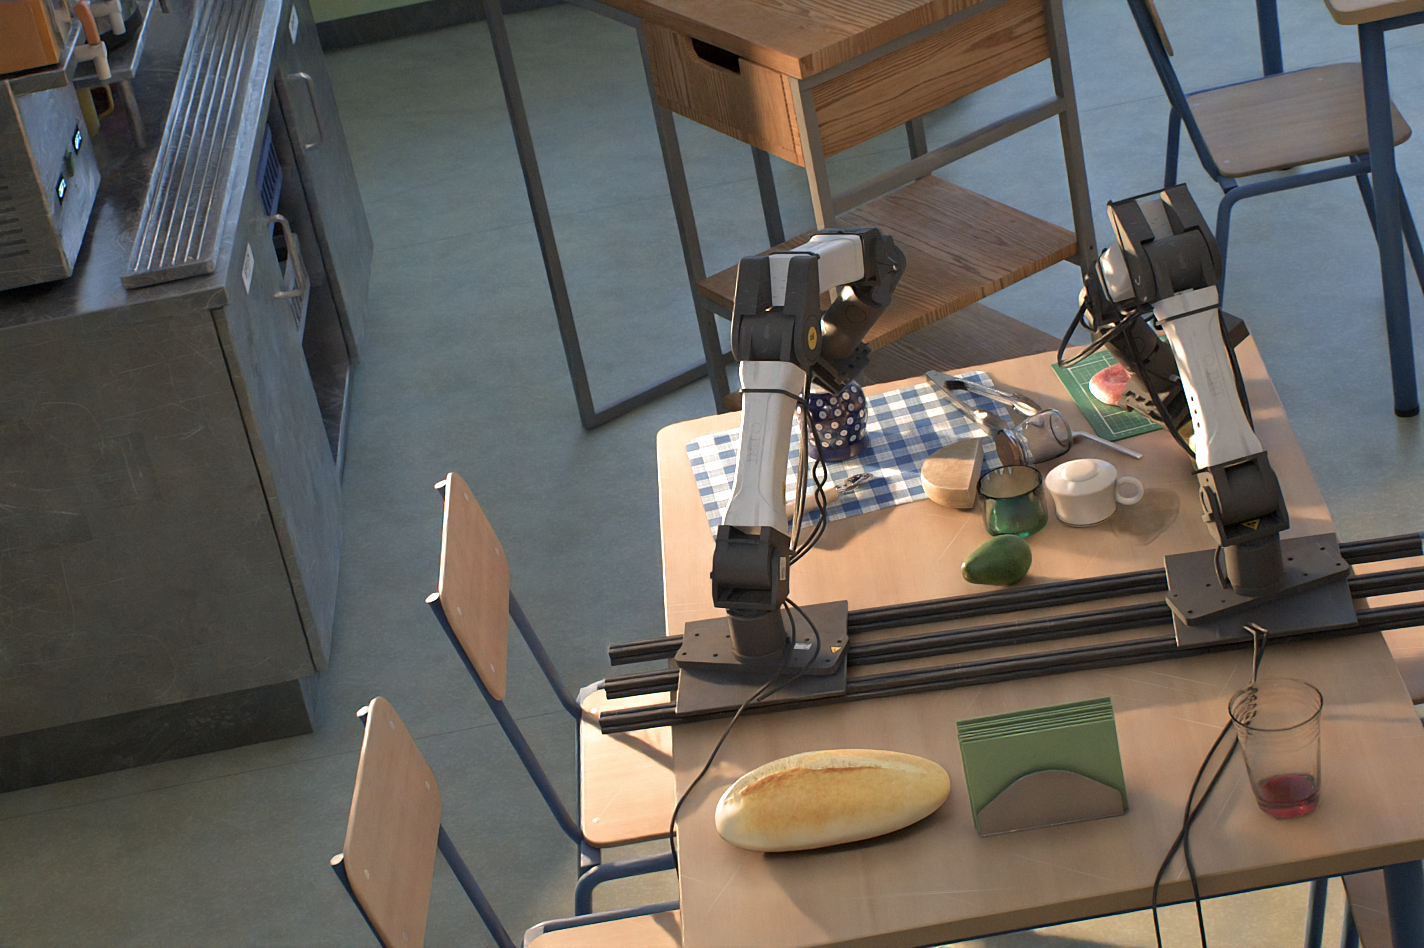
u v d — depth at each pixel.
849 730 3.593
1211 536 3.808
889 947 3.268
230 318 4.947
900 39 4.898
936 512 3.982
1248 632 3.563
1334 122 5.494
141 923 4.905
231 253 4.989
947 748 3.525
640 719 3.669
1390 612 3.556
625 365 6.266
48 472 5.018
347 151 6.579
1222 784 3.370
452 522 4.049
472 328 6.553
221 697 5.250
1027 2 5.041
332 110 6.478
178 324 4.913
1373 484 5.333
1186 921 4.418
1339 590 3.603
